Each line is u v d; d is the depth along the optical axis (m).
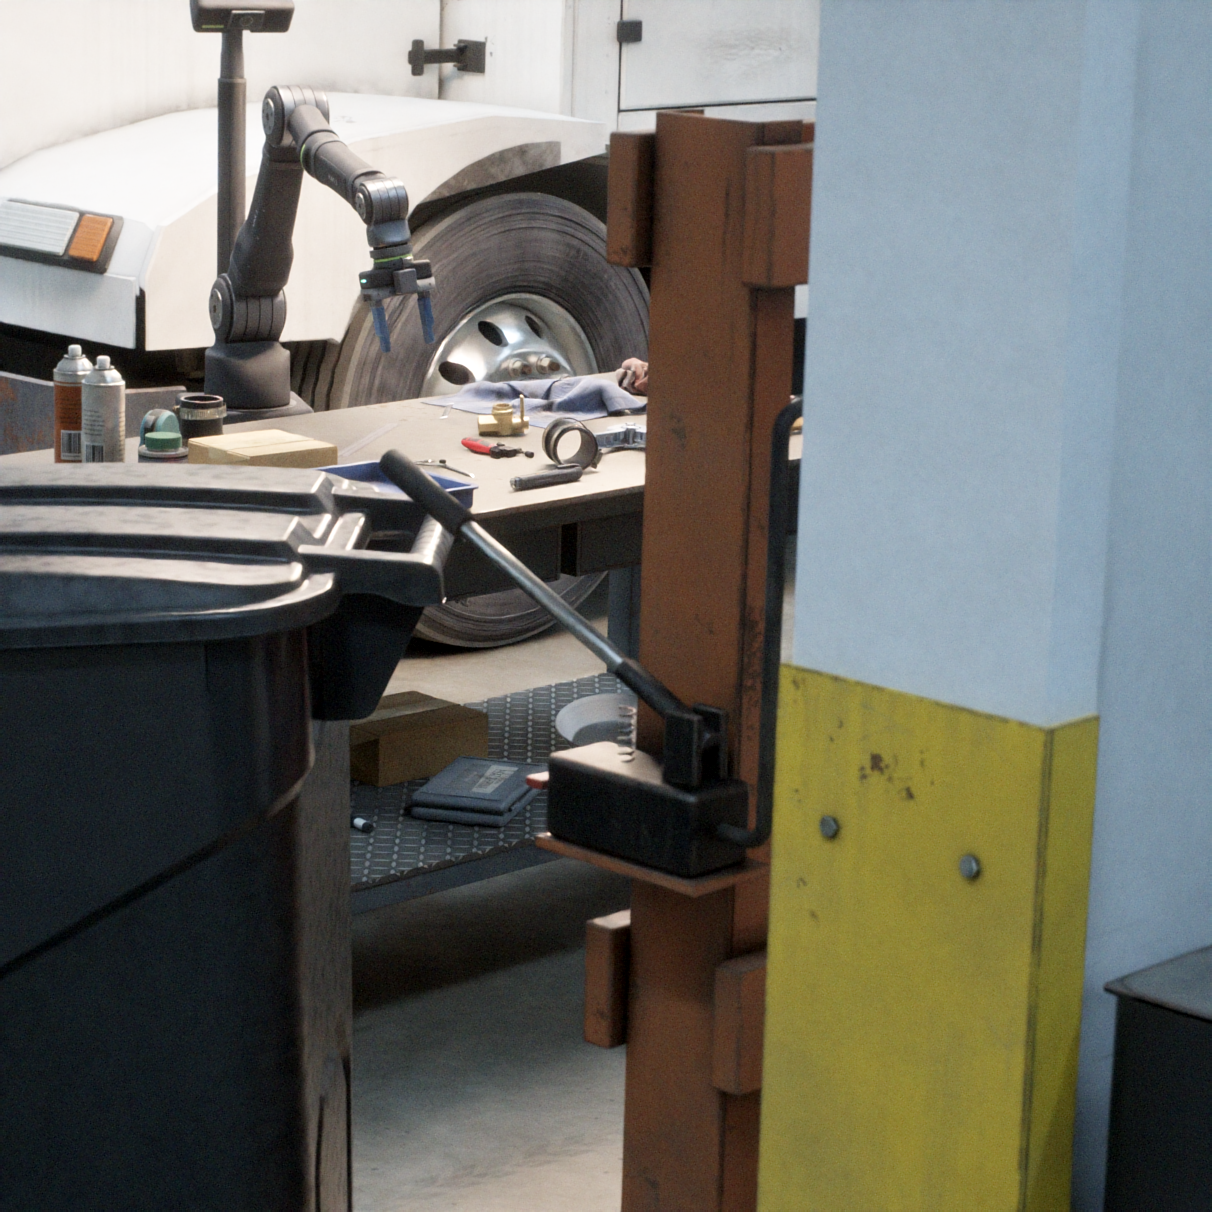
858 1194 2.773
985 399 2.581
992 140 2.542
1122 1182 2.676
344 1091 3.780
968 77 2.549
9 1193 3.420
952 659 2.638
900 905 2.699
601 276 8.022
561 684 6.508
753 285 3.027
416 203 7.489
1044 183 2.515
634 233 3.119
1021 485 2.568
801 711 2.743
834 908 2.748
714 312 3.089
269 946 3.356
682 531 3.155
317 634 3.331
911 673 2.668
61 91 7.573
